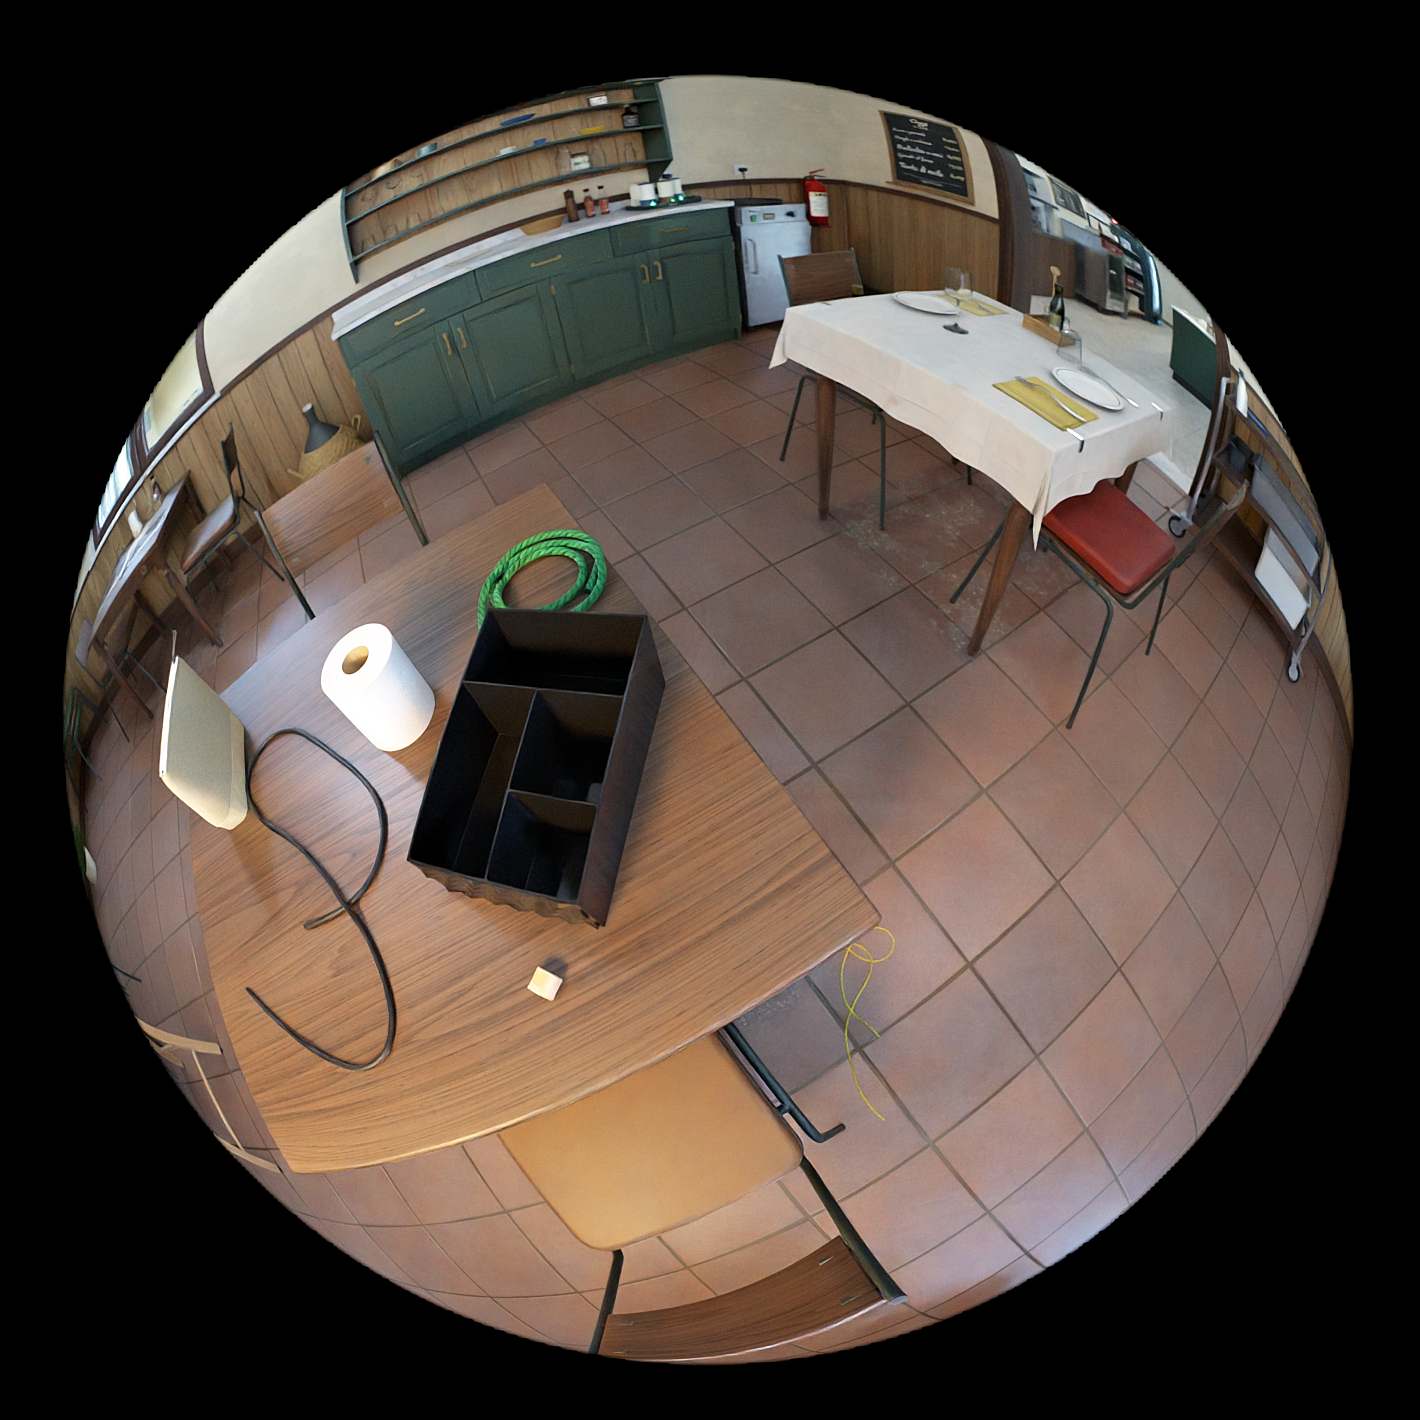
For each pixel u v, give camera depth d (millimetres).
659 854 558
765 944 504
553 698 552
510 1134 645
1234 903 1027
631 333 2396
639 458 2153
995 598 1323
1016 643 1549
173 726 503
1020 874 1218
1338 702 1154
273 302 1396
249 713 716
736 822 568
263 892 559
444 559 820
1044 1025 1018
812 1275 354
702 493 1992
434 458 2401
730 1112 656
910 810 1335
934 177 1781
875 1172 905
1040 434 884
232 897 556
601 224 1803
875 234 2599
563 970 505
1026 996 1065
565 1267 792
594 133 1411
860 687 1522
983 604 1371
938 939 1171
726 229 2094
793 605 1684
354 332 1621
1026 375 1027
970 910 1194
